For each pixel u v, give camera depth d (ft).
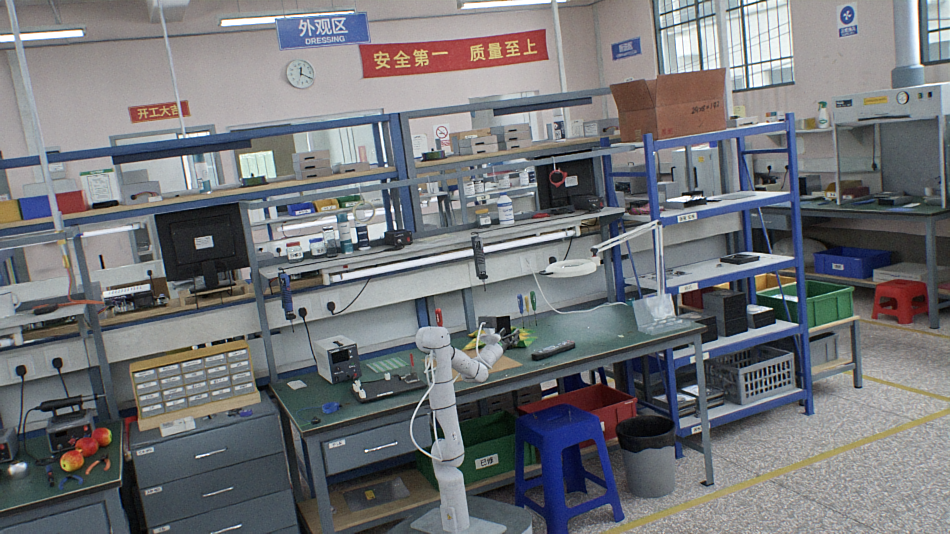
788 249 23.143
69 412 10.190
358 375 11.207
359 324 12.587
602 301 14.202
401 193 12.533
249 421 10.504
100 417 10.927
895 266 20.422
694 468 12.627
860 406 14.168
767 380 13.869
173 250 11.789
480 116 43.036
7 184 34.073
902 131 20.019
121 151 10.952
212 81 26.693
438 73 29.724
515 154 13.258
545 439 10.866
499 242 13.547
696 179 25.954
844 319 14.715
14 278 20.246
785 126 13.248
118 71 25.569
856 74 21.338
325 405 10.099
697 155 24.659
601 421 12.579
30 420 10.915
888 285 18.923
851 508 10.822
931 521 10.253
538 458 12.334
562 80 22.872
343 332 12.499
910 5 18.328
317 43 20.157
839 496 11.178
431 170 12.716
